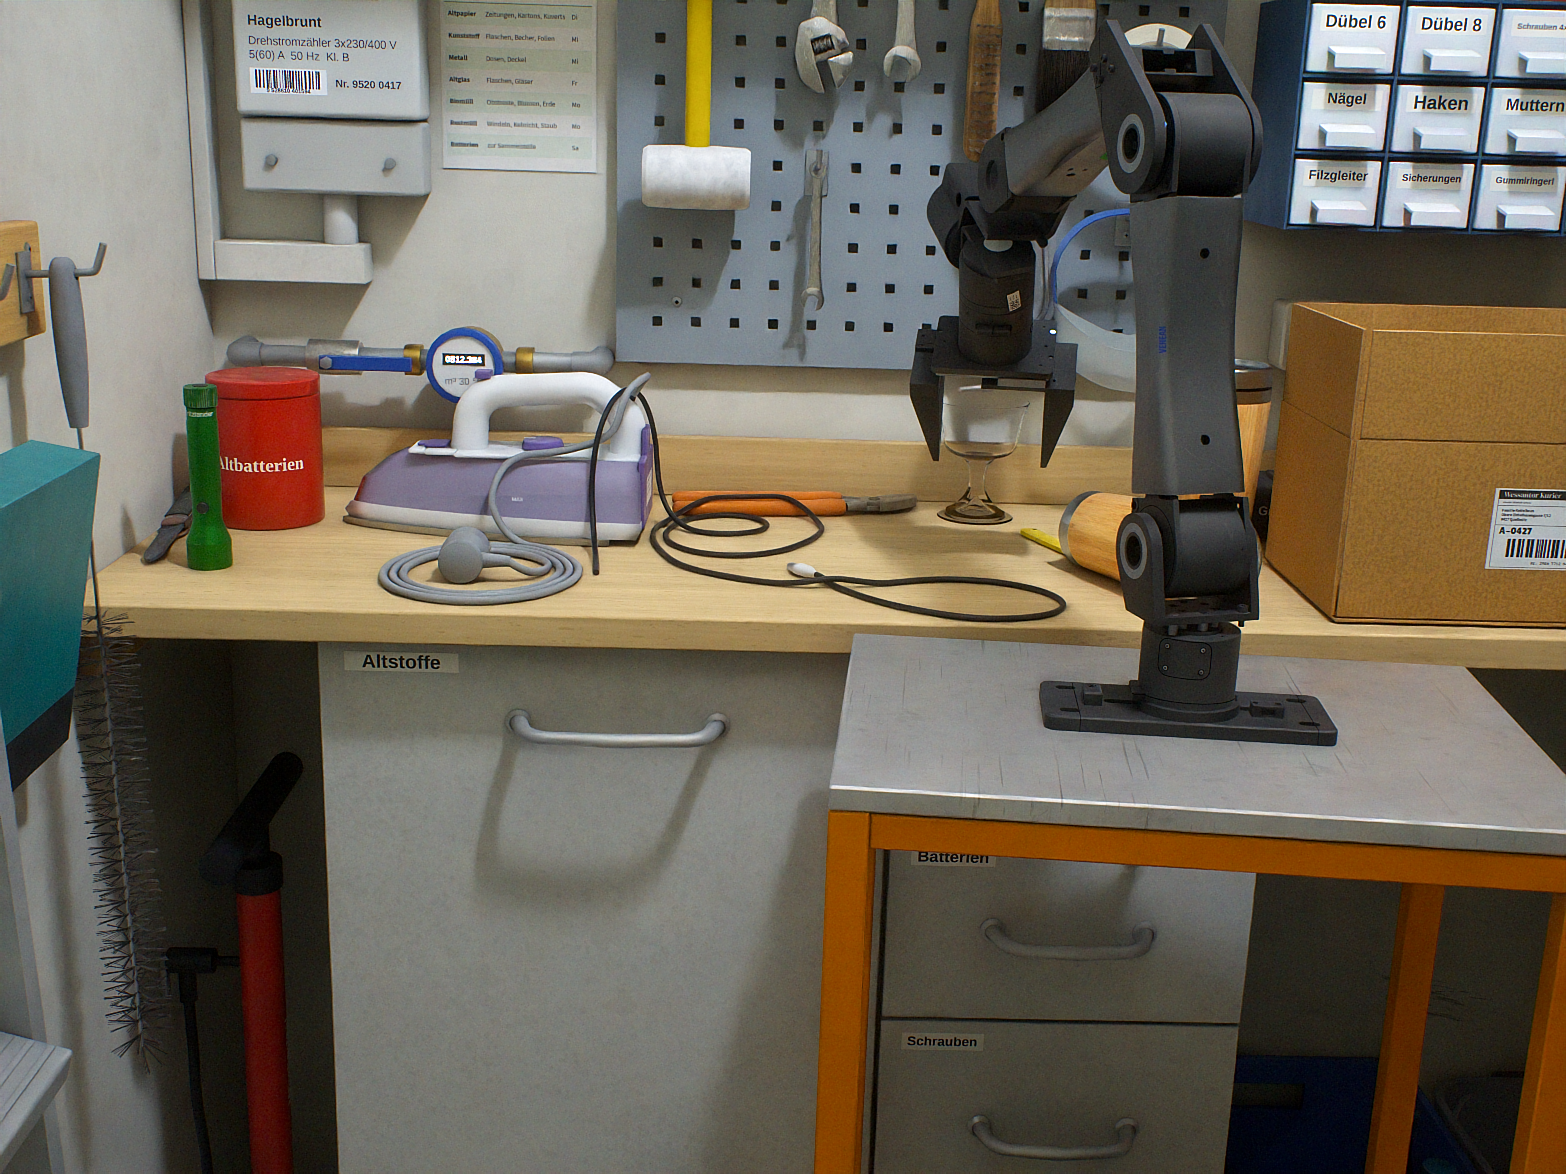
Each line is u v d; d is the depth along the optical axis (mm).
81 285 1402
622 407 1555
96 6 1421
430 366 1679
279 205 1720
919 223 1717
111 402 1474
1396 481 1377
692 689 1413
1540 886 1036
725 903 1463
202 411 1430
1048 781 1074
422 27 1646
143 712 1572
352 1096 1504
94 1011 1470
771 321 1759
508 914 1462
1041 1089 1515
